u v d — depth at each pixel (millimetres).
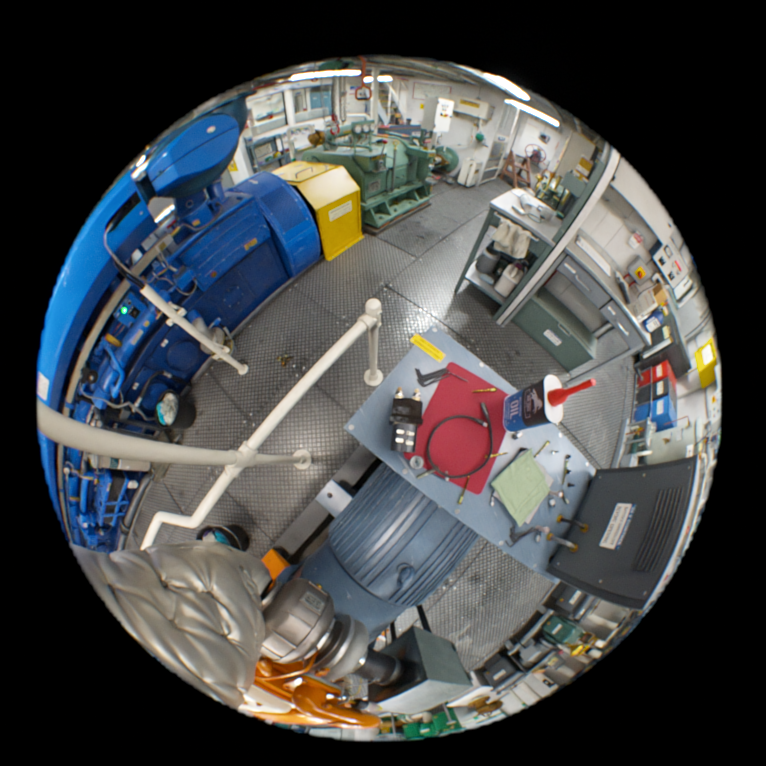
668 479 175
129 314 581
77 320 227
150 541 506
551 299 1334
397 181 1588
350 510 789
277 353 1492
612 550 239
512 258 1568
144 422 1029
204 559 293
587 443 1372
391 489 743
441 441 509
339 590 598
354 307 1609
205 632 137
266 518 1195
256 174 978
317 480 1277
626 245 589
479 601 1060
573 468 494
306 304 1610
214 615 188
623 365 1615
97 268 215
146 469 1025
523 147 1911
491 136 1408
